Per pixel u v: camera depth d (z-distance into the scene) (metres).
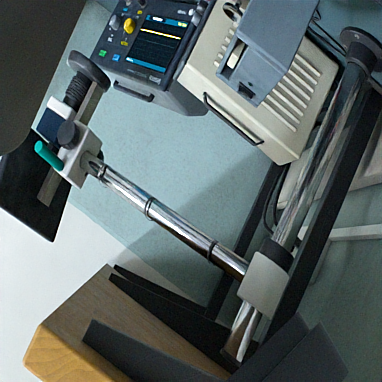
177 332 0.947
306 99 0.988
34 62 0.077
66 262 1.570
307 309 1.071
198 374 0.306
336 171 0.983
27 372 1.541
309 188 0.879
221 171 1.634
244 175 1.641
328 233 0.973
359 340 0.808
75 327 0.321
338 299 0.951
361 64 0.896
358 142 0.988
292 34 0.642
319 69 0.994
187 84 1.038
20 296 1.551
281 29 0.641
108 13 1.621
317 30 0.975
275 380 0.054
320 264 1.102
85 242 1.579
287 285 0.961
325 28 0.953
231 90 0.967
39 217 1.114
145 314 0.821
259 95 0.751
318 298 1.042
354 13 0.862
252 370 0.054
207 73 0.962
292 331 0.060
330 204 0.976
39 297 1.557
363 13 0.846
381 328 0.761
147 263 1.596
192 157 1.627
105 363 0.289
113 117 1.607
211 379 0.306
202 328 0.952
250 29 0.637
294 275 0.962
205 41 0.963
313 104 0.990
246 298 0.853
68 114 1.077
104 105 1.606
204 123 1.636
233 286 1.621
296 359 0.056
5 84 0.076
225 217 1.628
